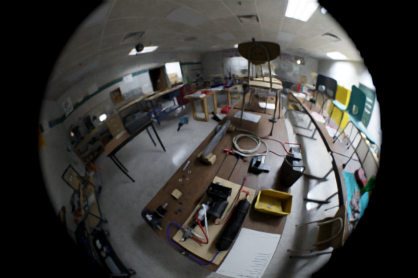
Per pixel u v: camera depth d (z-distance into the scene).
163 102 5.498
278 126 0.913
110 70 1.954
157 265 0.322
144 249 0.475
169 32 1.680
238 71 5.766
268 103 1.465
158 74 4.477
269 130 0.880
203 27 1.784
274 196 0.400
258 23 1.276
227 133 0.926
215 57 5.808
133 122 1.221
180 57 4.779
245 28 1.776
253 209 0.384
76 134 1.237
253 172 0.567
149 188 1.264
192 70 5.729
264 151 0.682
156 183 1.341
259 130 0.901
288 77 4.183
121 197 1.064
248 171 0.580
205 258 0.203
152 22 0.891
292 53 3.040
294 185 0.970
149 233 0.692
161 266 0.325
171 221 0.375
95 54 0.638
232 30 2.049
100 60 1.047
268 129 0.895
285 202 0.357
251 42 0.454
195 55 5.738
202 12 0.969
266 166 0.559
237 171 0.595
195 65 6.111
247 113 1.210
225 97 4.398
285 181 0.415
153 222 0.317
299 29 0.713
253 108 1.330
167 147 2.032
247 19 1.199
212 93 2.409
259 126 0.954
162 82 4.730
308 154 1.285
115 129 2.574
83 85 1.125
